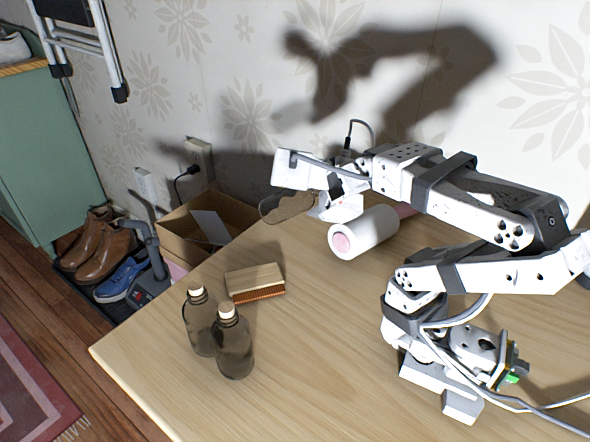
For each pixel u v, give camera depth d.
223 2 0.721
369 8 0.557
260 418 0.355
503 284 0.239
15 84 1.225
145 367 0.396
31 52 1.320
